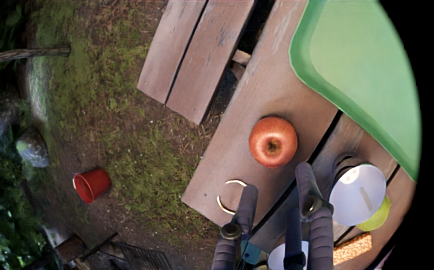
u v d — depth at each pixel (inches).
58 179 89.86
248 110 11.32
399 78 6.33
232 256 4.30
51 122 78.57
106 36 51.93
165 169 53.95
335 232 10.27
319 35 8.30
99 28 52.65
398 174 7.41
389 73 6.67
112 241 80.03
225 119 12.07
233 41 22.34
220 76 24.28
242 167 12.34
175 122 48.82
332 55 8.28
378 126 7.75
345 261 10.10
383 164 7.99
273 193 11.81
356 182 8.51
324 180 10.13
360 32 6.99
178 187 53.61
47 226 129.47
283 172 11.23
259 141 9.29
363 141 8.51
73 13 56.93
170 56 26.43
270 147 9.44
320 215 3.43
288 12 8.74
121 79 53.03
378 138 7.42
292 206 11.41
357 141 8.71
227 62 23.55
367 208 6.86
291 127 9.12
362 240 8.79
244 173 12.37
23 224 170.55
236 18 21.33
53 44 66.38
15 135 96.00
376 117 7.76
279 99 10.37
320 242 2.92
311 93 9.47
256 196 6.11
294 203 11.31
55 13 62.36
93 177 60.63
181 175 52.02
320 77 8.91
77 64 60.61
